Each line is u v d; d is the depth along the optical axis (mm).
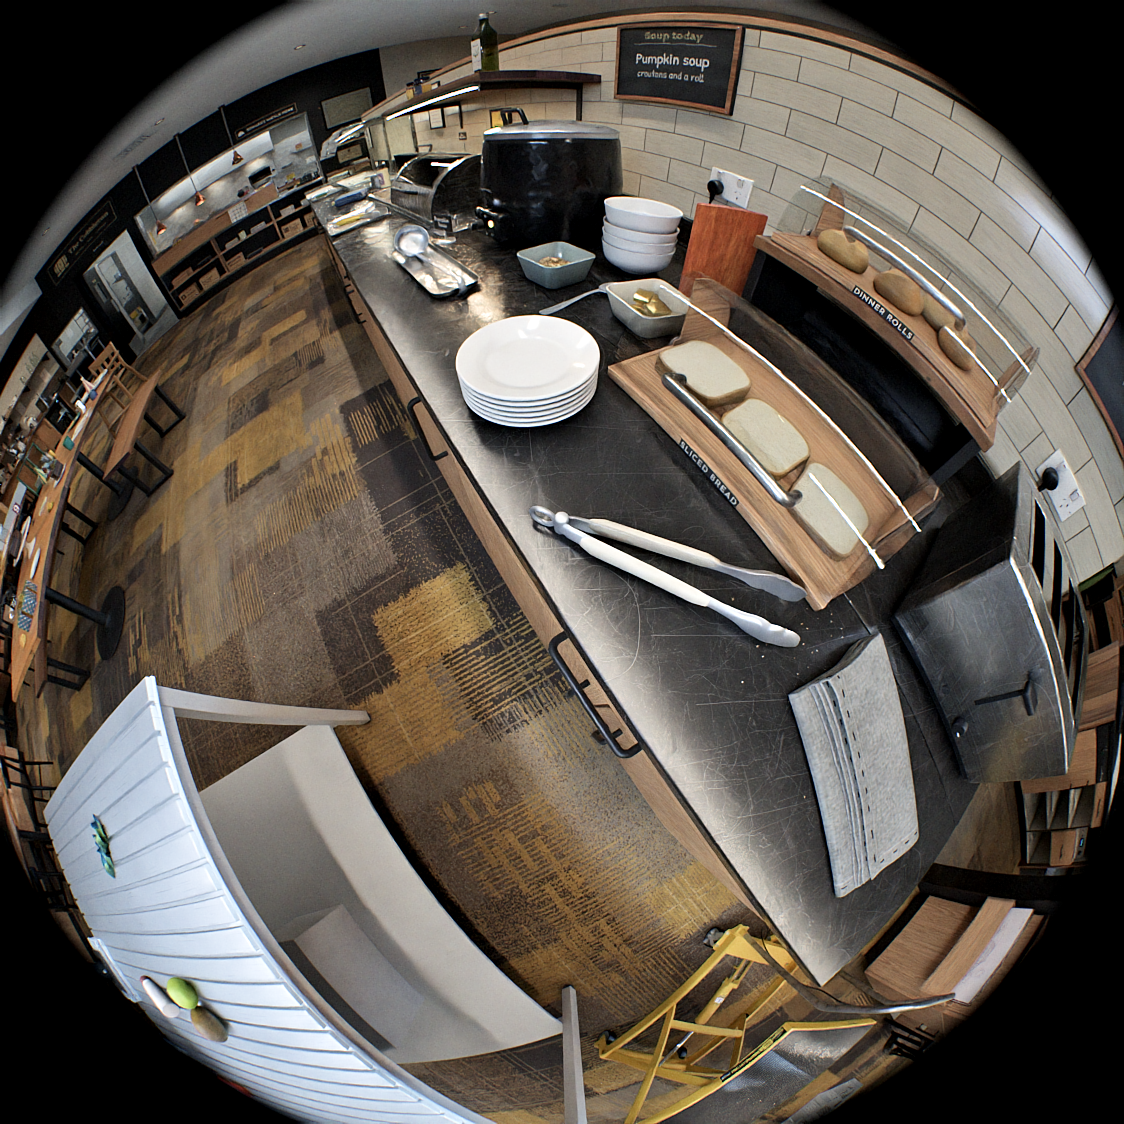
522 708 1128
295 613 1242
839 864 211
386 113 688
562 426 420
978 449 235
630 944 783
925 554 355
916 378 419
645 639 324
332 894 665
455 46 1458
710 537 363
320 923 523
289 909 612
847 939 171
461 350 395
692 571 349
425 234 629
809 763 265
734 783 269
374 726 1092
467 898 863
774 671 308
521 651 1201
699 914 818
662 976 708
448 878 891
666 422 405
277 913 595
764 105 251
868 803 223
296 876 672
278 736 1050
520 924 826
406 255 634
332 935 518
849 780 242
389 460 1516
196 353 2240
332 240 823
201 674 1116
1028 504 173
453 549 1345
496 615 1249
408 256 642
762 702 297
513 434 415
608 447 407
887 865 191
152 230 2292
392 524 1389
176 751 314
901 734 243
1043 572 141
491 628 1231
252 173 2991
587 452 404
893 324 268
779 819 251
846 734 258
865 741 249
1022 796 604
